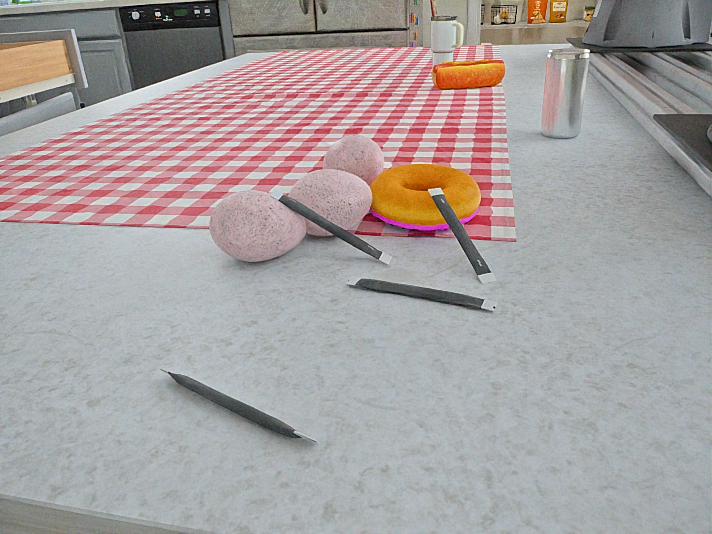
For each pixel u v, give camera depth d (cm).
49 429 30.4
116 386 33.4
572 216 52.6
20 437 29.9
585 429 28.3
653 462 26.1
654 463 26.1
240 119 98.1
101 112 112.9
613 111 89.7
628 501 24.3
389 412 30.2
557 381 31.7
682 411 29.0
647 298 39.0
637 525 23.2
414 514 24.4
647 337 34.9
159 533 24.8
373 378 32.9
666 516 23.5
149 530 24.9
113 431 30.0
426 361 34.0
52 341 38.2
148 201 62.6
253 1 280.3
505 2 539.5
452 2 337.8
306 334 37.3
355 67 149.6
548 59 73.9
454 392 31.4
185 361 35.3
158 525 24.6
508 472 26.1
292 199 46.1
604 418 28.9
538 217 52.8
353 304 40.5
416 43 313.1
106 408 31.7
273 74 146.3
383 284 41.6
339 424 29.6
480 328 36.9
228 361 35.1
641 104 81.1
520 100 100.9
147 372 34.5
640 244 46.6
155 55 325.6
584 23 533.6
